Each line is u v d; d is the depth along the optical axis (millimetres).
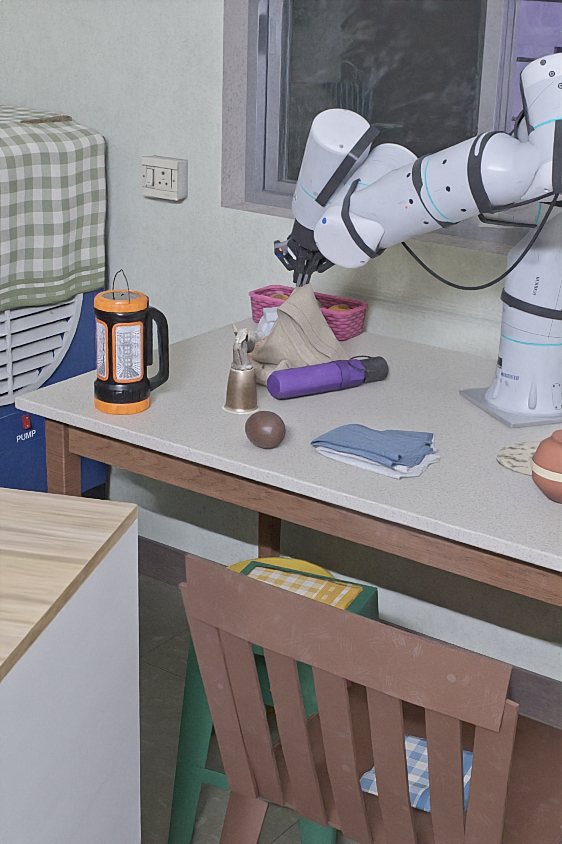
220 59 2824
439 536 1942
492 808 1530
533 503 1946
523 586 1881
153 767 2590
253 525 3118
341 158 2098
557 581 1848
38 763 1322
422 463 2063
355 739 1945
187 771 2302
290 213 2882
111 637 1507
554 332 2245
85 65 3043
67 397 2324
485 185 1851
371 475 2029
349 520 2029
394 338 2724
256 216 2878
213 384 2414
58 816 1395
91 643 1442
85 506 1539
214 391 2377
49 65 3106
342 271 2788
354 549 2964
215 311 3014
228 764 1798
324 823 1750
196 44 2850
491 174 1841
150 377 2441
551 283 2214
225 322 3005
